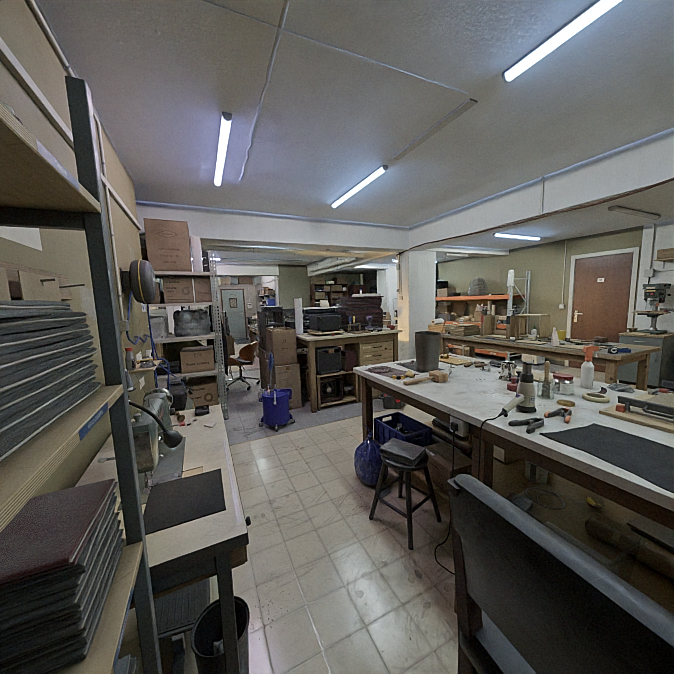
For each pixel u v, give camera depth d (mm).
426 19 1331
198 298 3378
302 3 1241
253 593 1411
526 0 1260
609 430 1192
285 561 1580
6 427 308
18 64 956
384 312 7919
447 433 2575
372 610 1316
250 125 2078
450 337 4586
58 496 529
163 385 5189
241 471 2443
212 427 1549
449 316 7329
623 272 4706
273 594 1403
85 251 1470
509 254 6386
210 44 1421
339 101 1859
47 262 1084
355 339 3837
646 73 1708
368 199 3696
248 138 2241
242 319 12021
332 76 1650
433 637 1203
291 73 1618
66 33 1339
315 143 2344
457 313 7695
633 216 3903
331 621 1276
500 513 450
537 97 1885
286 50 1469
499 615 482
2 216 504
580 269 5229
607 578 340
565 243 5393
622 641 308
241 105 1865
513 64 1608
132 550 615
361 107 1924
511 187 3450
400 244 5143
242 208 3879
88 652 435
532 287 6003
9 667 390
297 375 3799
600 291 4995
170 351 3850
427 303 5600
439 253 5816
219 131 2137
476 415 1395
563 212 3163
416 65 1592
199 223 3767
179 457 1252
